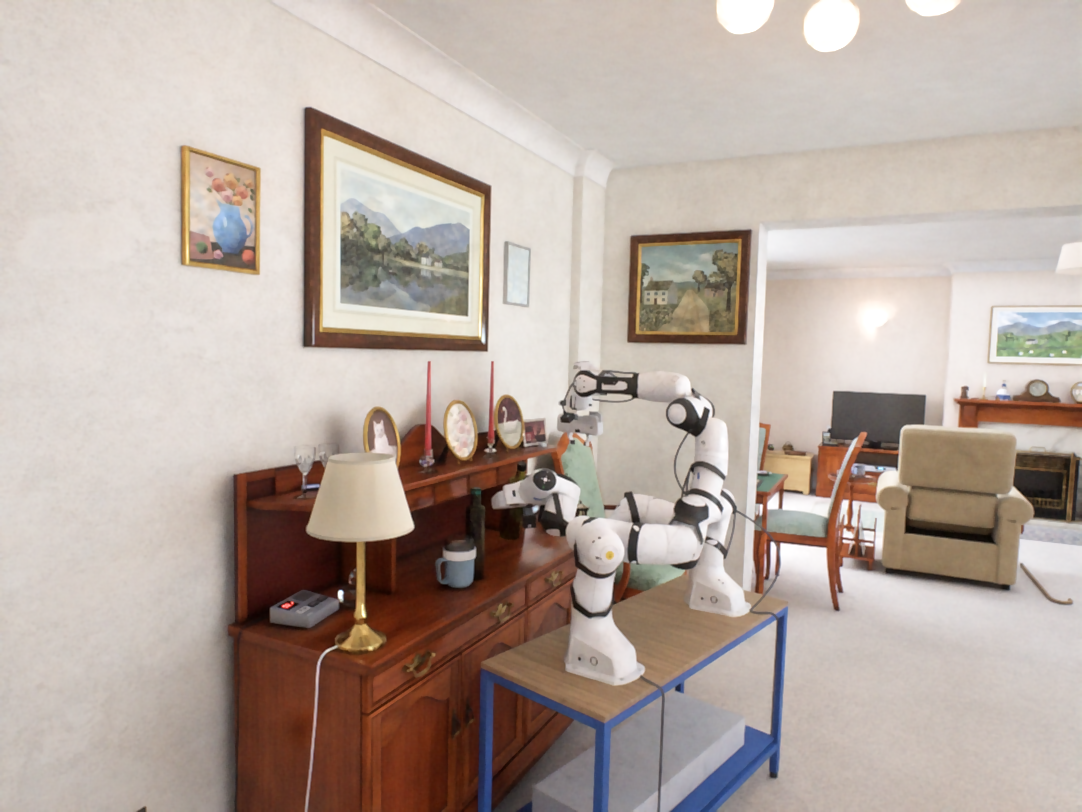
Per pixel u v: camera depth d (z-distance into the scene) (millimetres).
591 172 3684
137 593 1621
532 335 3327
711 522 2328
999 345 6859
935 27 2117
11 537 1377
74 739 1507
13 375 1365
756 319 3591
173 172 1644
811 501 7354
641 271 3815
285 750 1760
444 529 2656
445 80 2549
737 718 2396
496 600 2160
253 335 1878
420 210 2478
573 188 3648
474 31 2235
